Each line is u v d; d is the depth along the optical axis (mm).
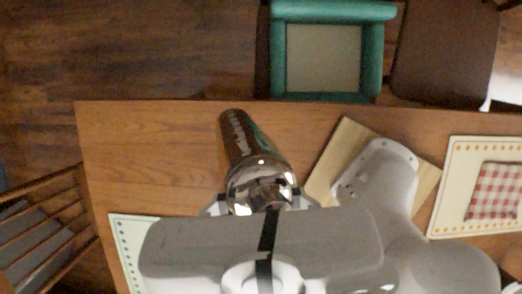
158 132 563
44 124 1354
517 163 563
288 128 555
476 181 581
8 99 1312
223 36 1215
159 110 548
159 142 569
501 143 551
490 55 779
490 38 763
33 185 742
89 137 569
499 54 1196
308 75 723
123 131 563
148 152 577
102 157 583
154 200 612
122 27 1201
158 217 622
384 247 376
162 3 1170
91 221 1000
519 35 1161
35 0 1152
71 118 1341
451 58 789
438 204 600
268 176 278
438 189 590
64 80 1279
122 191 608
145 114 551
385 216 435
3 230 1245
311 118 548
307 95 743
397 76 813
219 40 1220
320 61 712
